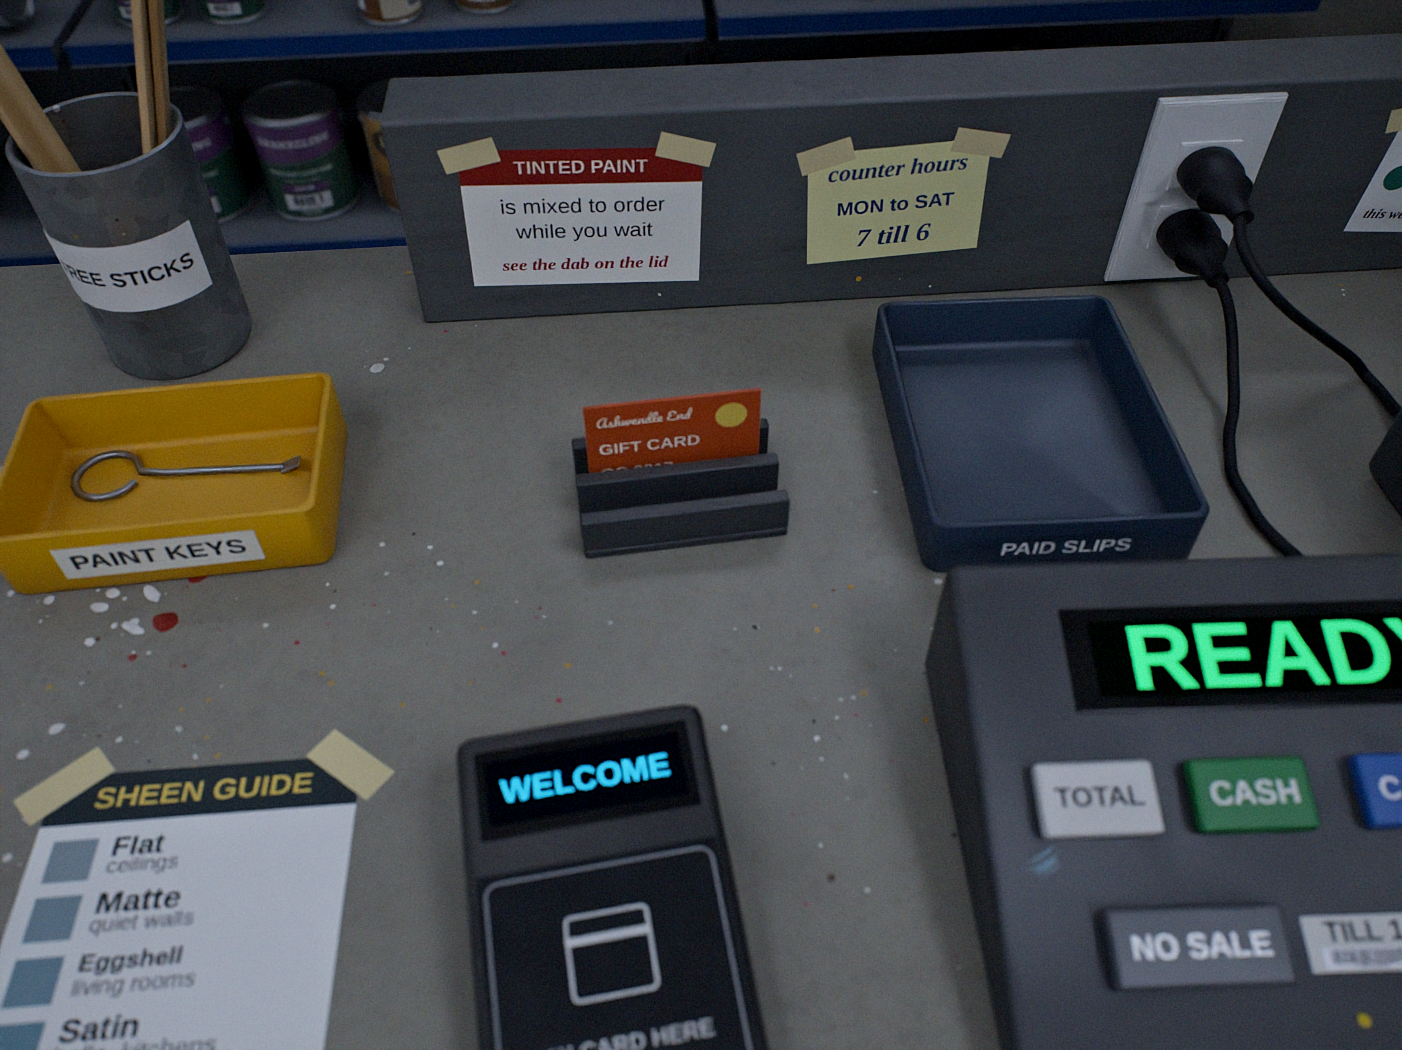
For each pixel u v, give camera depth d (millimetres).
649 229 640
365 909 433
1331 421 614
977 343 650
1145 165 632
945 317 637
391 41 1941
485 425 616
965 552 530
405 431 613
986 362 643
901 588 537
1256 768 405
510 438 609
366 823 457
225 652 515
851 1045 398
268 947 423
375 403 628
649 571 545
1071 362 642
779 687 500
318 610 530
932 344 650
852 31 1995
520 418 619
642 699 496
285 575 545
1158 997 380
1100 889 395
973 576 447
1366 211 671
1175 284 698
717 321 676
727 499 541
